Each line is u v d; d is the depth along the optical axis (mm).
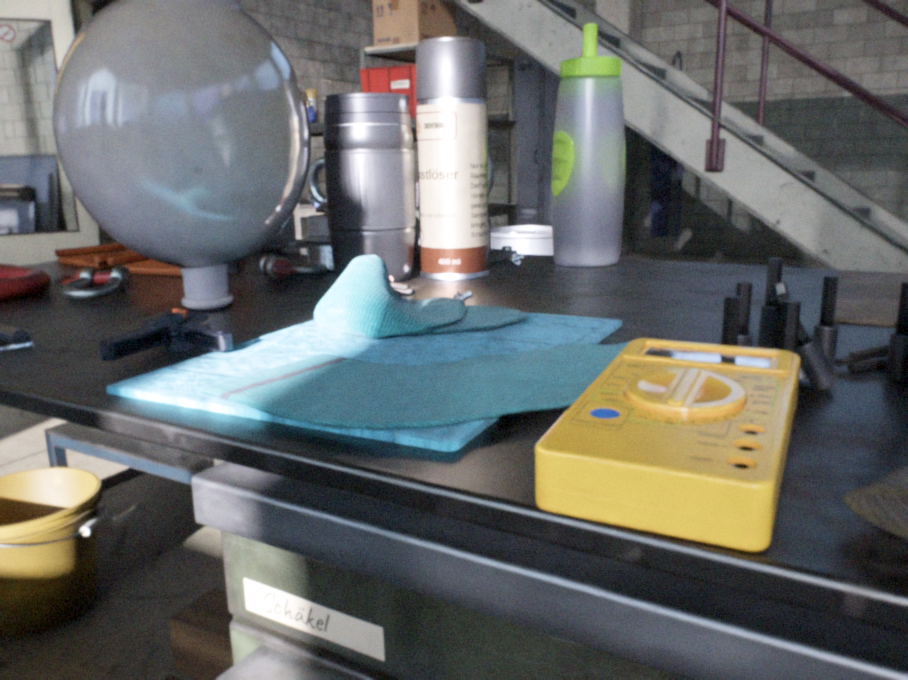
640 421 251
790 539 221
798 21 6158
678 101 3533
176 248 531
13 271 712
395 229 670
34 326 534
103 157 481
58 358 444
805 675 226
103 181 488
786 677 229
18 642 1496
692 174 6832
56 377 404
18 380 400
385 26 4155
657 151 6780
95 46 478
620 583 258
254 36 544
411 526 301
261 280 721
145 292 666
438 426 307
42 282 667
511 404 326
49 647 1478
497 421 324
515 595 273
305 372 380
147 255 542
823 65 3170
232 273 770
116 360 437
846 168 6210
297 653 395
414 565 295
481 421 313
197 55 500
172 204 506
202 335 449
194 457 1620
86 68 475
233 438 311
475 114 670
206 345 438
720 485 211
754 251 6706
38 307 605
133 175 488
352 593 364
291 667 389
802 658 225
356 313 459
